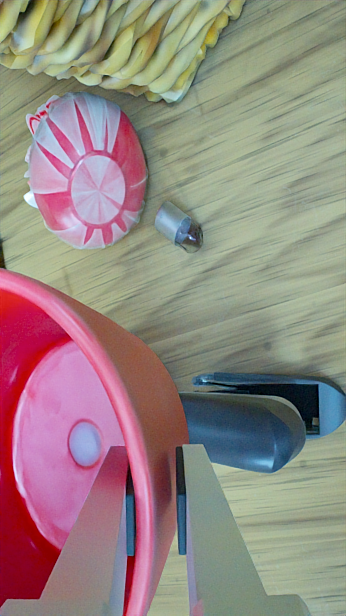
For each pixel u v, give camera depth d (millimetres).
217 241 419
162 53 372
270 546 414
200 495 162
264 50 393
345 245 376
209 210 420
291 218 392
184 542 170
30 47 300
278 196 395
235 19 393
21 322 238
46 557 269
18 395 276
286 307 398
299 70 383
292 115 387
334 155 376
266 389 404
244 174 406
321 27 374
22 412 278
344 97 370
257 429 325
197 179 423
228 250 415
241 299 413
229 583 121
